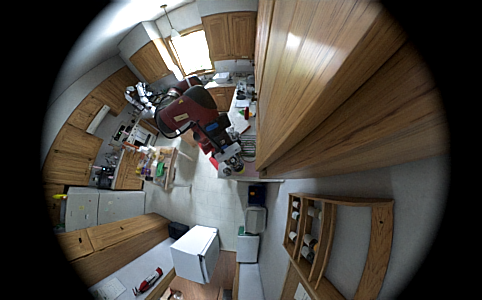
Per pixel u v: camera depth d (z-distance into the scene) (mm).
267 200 1110
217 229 1282
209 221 1356
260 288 370
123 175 853
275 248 514
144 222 715
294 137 69
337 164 53
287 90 59
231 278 841
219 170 785
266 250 691
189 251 561
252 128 934
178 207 1394
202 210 1423
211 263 634
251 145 864
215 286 699
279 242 490
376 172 71
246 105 1036
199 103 175
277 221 651
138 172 834
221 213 1427
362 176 108
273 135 111
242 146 841
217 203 1489
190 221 1317
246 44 669
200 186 1579
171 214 1317
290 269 228
